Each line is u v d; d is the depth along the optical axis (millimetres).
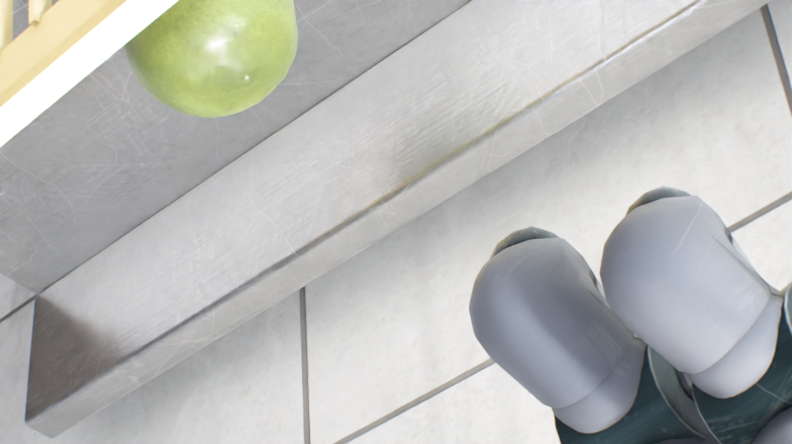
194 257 791
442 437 683
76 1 581
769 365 165
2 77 599
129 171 811
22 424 904
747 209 629
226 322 771
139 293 808
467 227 733
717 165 650
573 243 684
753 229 623
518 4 715
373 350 737
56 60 575
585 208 689
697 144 663
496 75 702
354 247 736
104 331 814
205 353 820
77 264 861
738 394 168
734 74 667
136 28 566
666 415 178
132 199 826
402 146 723
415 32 753
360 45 758
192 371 820
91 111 779
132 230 840
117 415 846
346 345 751
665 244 164
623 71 665
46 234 842
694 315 164
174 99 676
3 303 980
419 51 747
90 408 817
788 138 632
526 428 654
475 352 693
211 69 662
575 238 685
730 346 165
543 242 182
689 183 656
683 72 687
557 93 673
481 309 180
